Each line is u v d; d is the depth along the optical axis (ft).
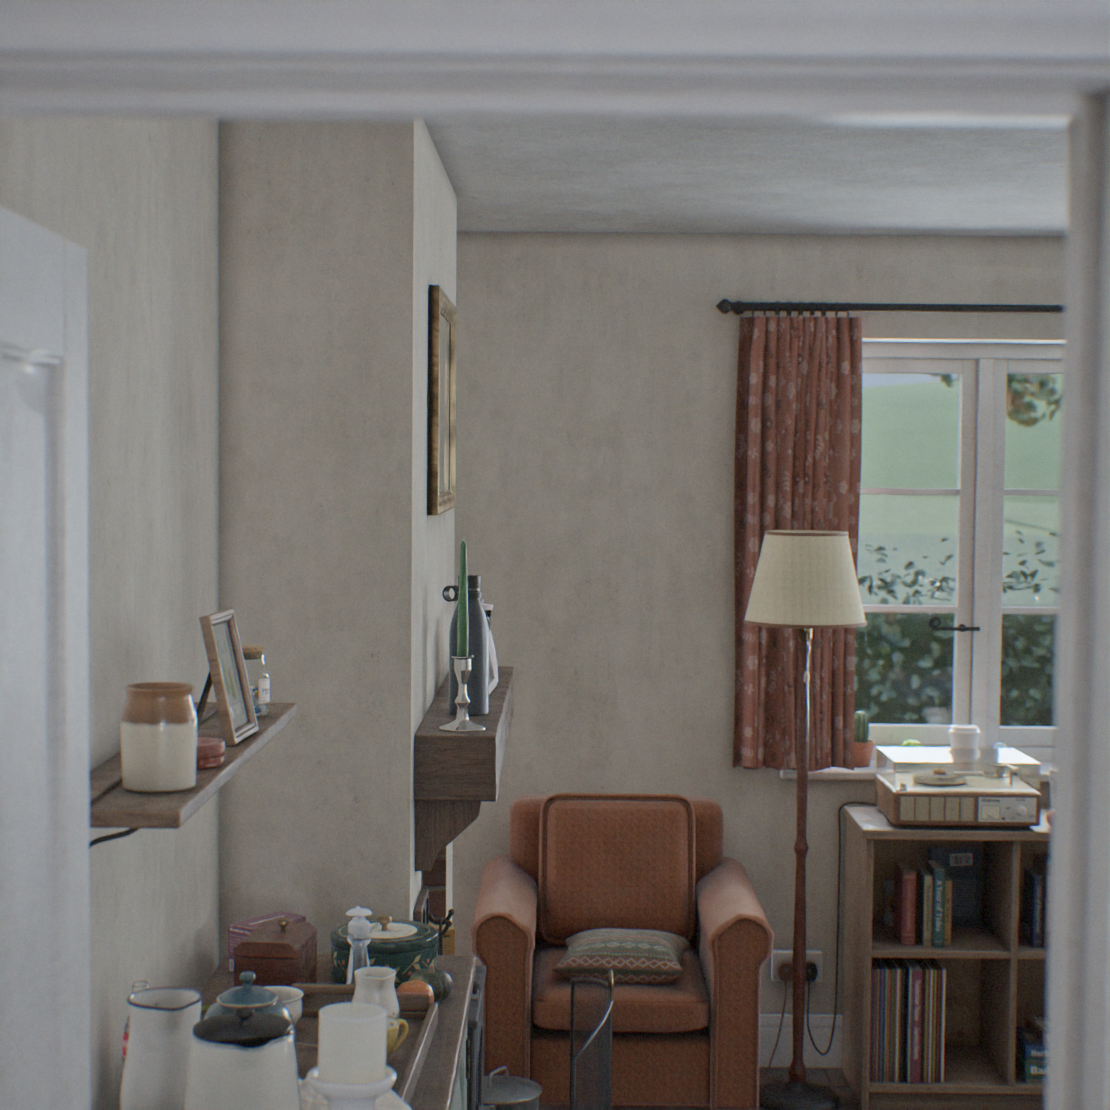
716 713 19.211
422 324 12.686
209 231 11.567
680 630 19.169
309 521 11.975
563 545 19.131
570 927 18.034
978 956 17.946
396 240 11.877
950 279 18.960
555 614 19.169
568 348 19.024
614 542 19.126
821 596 17.566
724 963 16.625
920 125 12.654
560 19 3.509
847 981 18.955
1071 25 3.499
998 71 3.544
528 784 19.264
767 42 3.499
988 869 18.906
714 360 19.020
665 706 19.211
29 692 5.943
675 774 19.248
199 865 11.439
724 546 19.120
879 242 18.946
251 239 11.883
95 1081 8.930
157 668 10.206
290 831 12.082
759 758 18.995
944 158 14.041
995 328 18.983
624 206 16.920
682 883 18.115
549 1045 16.735
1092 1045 3.743
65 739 6.359
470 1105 13.815
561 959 16.941
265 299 11.902
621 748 19.237
